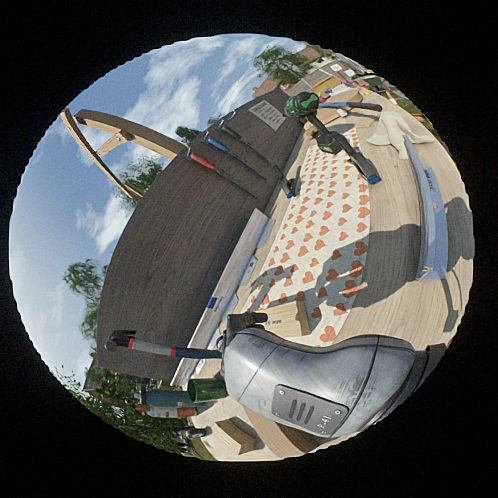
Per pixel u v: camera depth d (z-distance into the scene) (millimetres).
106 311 279
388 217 147
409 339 55
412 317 67
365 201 194
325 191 304
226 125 424
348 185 243
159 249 372
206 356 280
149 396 158
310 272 249
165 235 378
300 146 570
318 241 266
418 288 76
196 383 205
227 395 205
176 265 402
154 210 353
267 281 341
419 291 73
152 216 352
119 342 174
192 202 410
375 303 124
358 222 198
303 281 253
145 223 343
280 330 199
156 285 372
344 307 161
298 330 174
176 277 404
